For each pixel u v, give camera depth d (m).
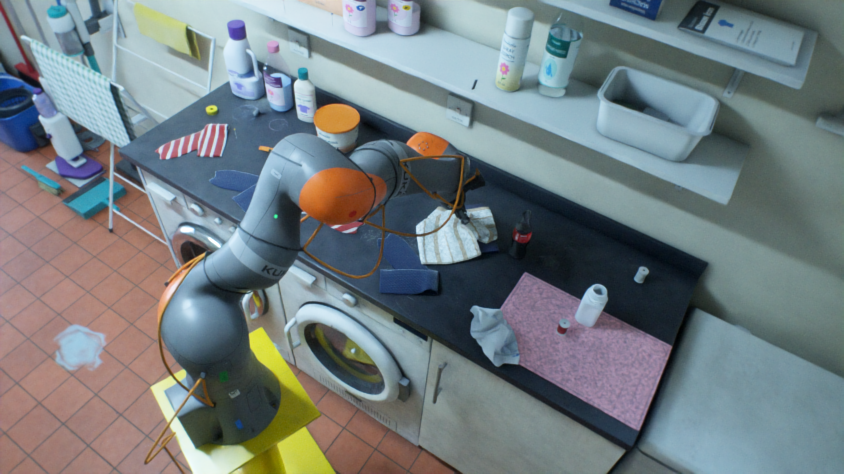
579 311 1.524
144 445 2.158
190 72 2.529
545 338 1.517
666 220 1.644
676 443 1.399
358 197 1.112
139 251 2.774
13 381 2.293
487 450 1.825
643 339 1.531
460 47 1.598
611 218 1.750
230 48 2.002
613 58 1.434
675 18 1.151
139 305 2.570
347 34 1.611
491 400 1.608
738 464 1.371
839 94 1.204
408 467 2.162
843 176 1.301
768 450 1.398
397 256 1.674
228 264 1.154
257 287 1.179
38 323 2.478
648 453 1.417
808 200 1.381
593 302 1.472
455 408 1.764
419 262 1.665
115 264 2.714
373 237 1.724
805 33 1.145
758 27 1.129
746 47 1.072
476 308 1.533
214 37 2.277
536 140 1.724
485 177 1.913
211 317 1.178
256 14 2.058
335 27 1.633
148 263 2.729
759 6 1.187
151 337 2.466
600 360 1.481
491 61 1.559
